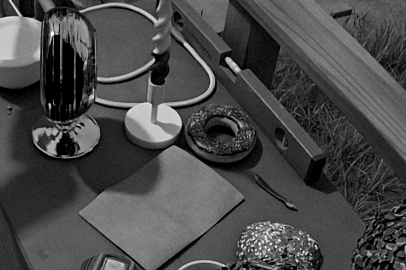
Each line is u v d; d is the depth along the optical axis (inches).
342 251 38.60
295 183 41.56
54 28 37.14
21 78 45.13
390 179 103.73
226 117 43.26
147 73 47.36
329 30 40.22
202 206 40.42
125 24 50.52
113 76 47.22
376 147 35.99
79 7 74.40
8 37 45.99
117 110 45.31
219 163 42.55
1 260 49.50
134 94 46.16
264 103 42.74
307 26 40.41
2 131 44.38
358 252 30.02
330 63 38.44
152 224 39.30
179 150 42.72
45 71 37.21
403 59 117.64
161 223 39.34
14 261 44.79
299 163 41.39
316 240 39.09
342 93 37.25
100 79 46.61
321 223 39.78
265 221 39.94
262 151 43.09
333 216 40.06
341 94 37.35
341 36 39.90
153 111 42.91
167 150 42.91
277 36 41.13
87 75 37.55
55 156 42.76
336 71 38.05
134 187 41.39
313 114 112.52
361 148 107.43
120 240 38.93
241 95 44.88
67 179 41.99
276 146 43.10
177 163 42.05
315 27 40.37
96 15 51.18
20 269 43.71
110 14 51.24
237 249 38.84
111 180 41.89
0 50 45.22
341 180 99.60
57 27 37.14
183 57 48.31
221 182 41.09
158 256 38.12
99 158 42.92
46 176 42.15
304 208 40.44
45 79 37.36
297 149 41.11
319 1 133.04
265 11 41.42
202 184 41.09
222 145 41.73
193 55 48.09
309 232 39.42
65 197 41.20
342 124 110.49
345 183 101.64
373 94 36.96
